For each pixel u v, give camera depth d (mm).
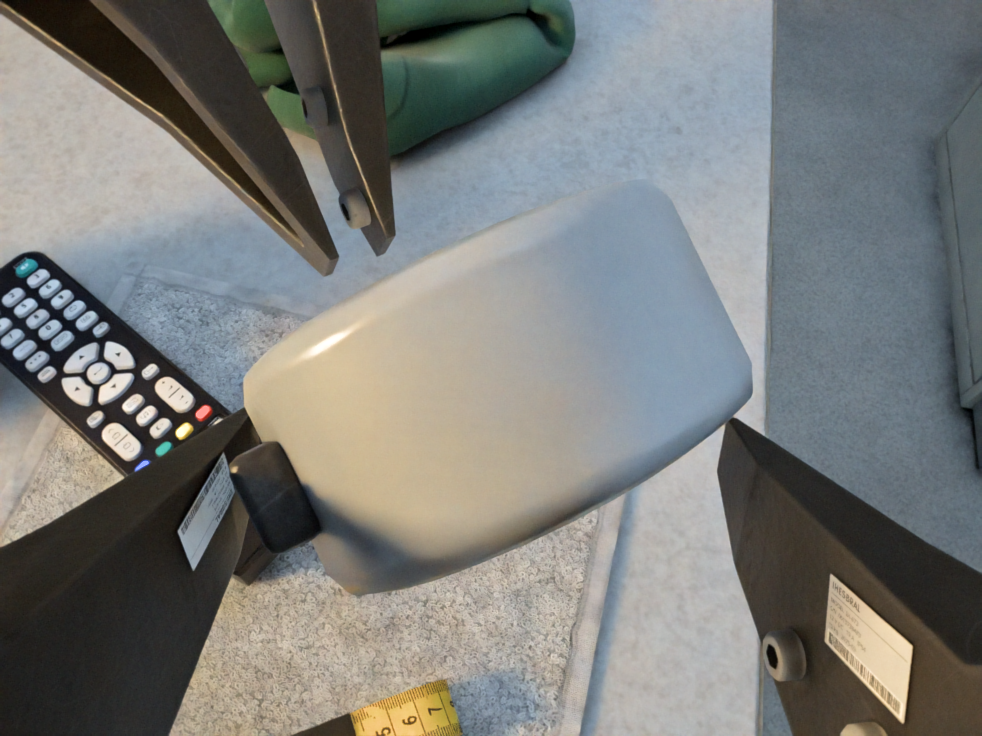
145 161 447
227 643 330
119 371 360
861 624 87
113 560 87
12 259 385
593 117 473
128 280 406
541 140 463
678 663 337
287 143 119
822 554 94
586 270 97
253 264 419
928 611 79
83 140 452
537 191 447
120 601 89
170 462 106
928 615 78
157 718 99
